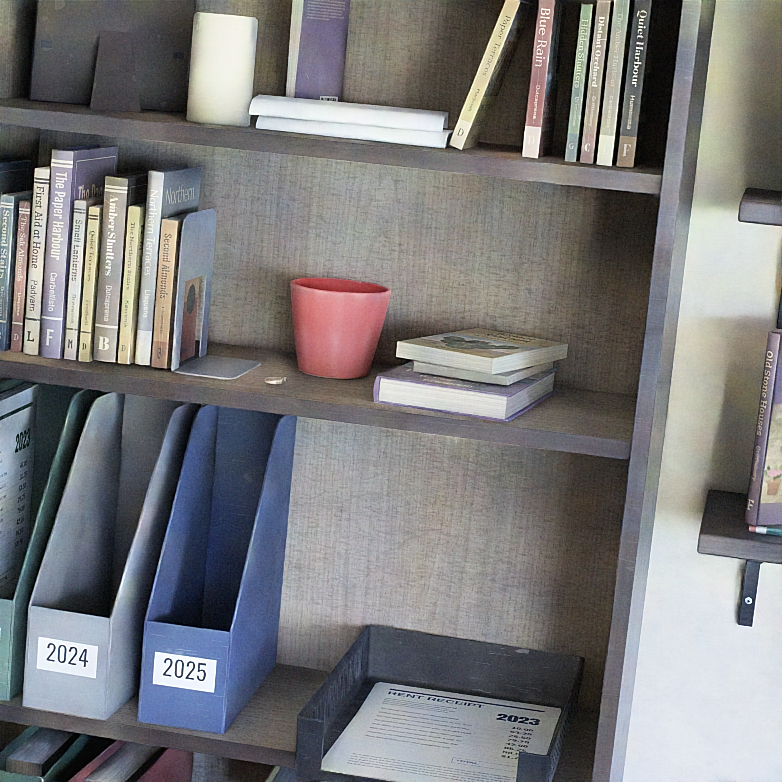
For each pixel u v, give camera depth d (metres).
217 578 2.355
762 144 2.201
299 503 2.339
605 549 2.277
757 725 2.302
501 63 2.047
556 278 2.240
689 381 2.257
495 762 2.089
